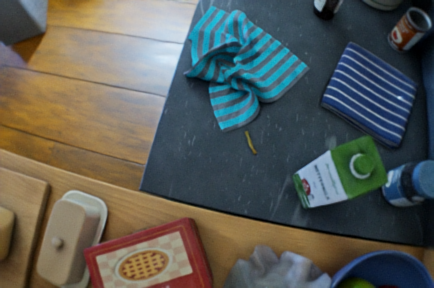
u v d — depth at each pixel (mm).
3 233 431
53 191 531
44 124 1536
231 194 537
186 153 561
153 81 1628
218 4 683
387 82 609
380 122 576
